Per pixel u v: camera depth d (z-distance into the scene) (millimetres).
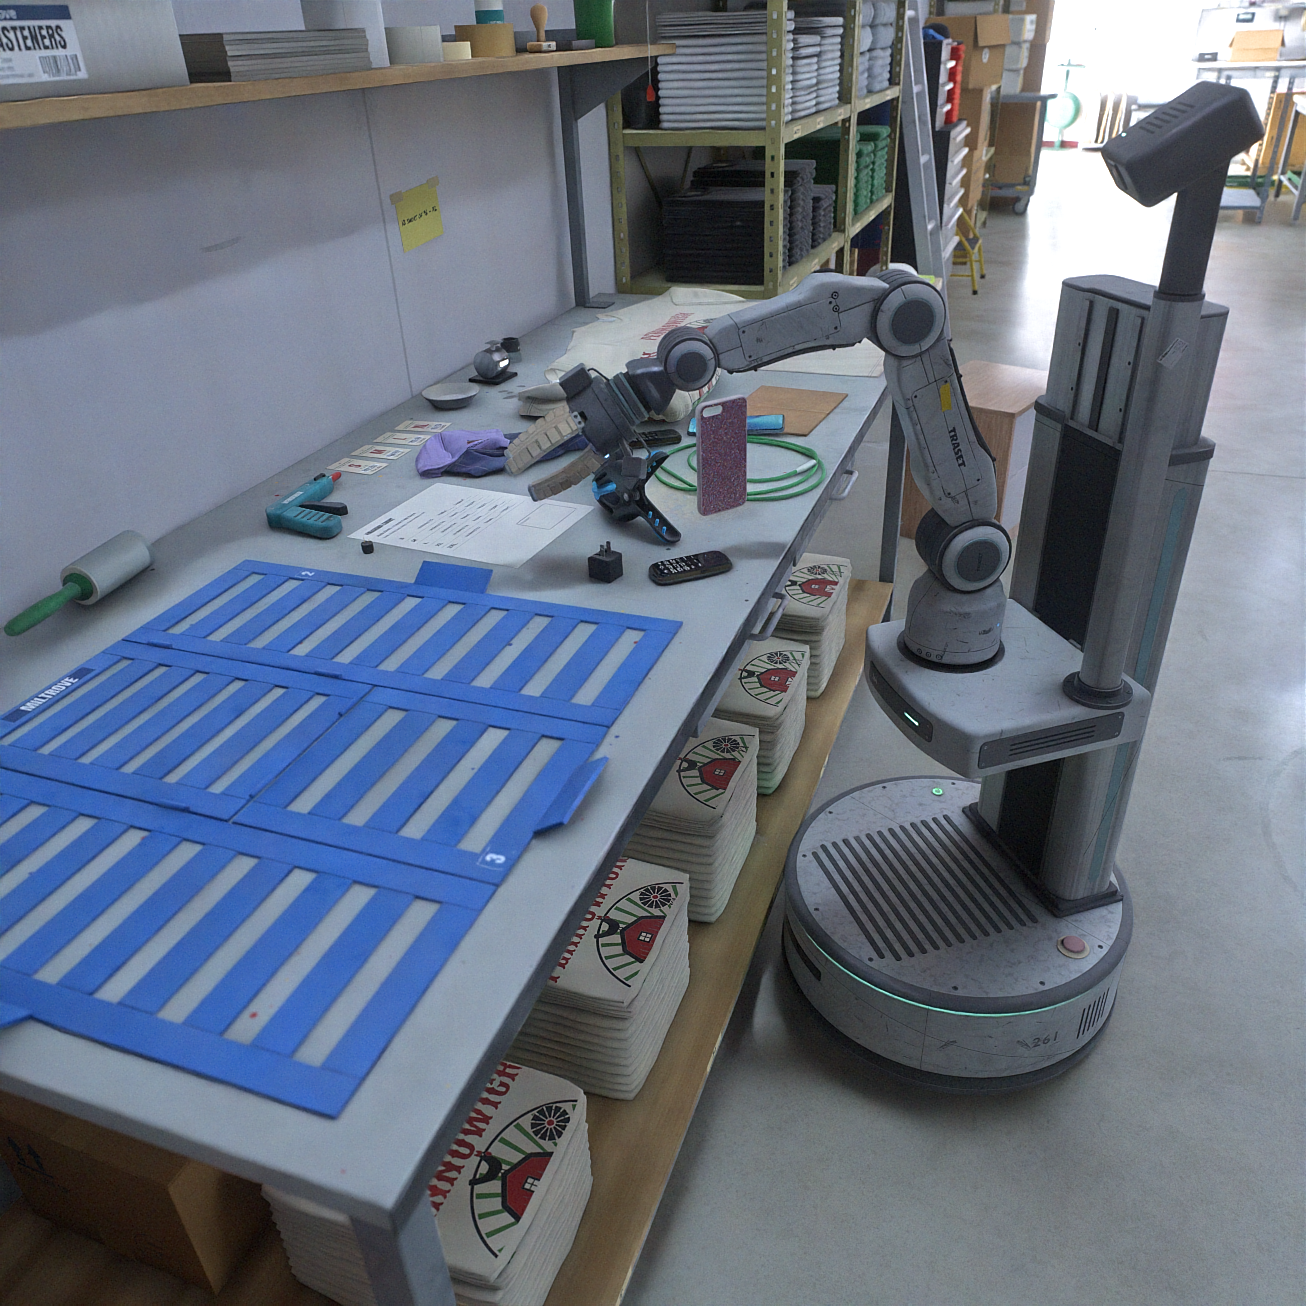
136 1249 1311
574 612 1265
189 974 796
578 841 916
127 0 1056
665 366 1252
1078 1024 1637
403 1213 649
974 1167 1612
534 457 1265
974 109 6805
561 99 2428
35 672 1197
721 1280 1481
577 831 928
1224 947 1969
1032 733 1393
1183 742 2517
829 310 1245
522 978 787
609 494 1517
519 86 2315
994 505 1406
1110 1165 1607
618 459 1530
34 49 969
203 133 1515
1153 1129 1656
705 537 1445
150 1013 766
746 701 2017
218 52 1183
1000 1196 1572
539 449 1261
